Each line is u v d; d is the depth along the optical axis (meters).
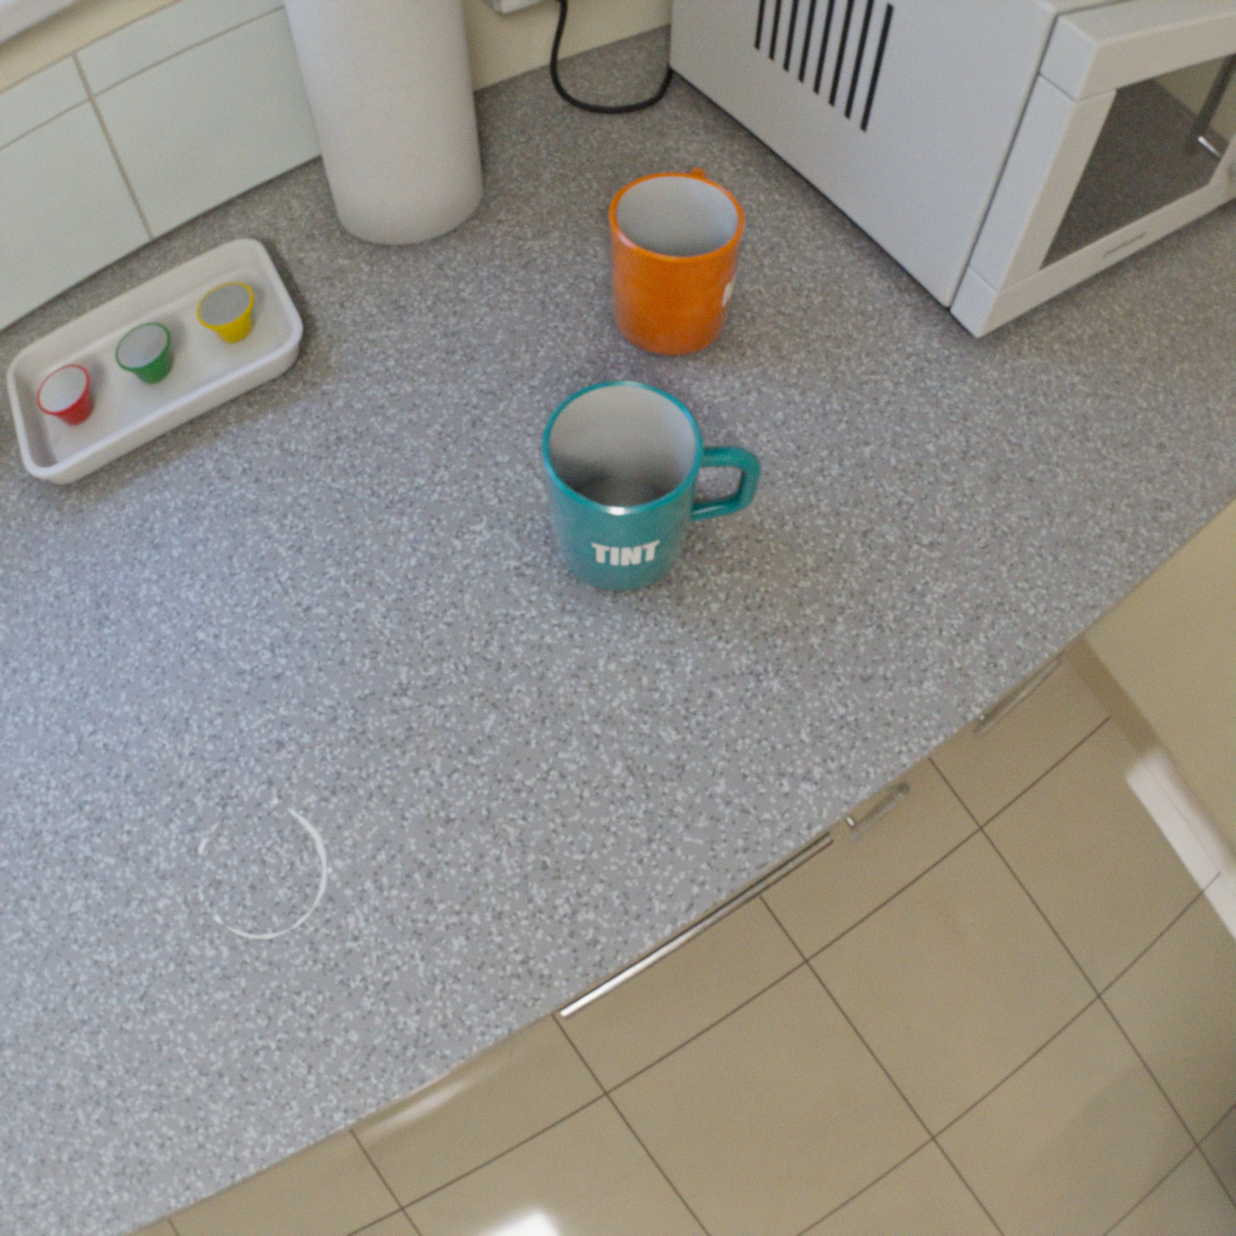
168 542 0.593
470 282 0.673
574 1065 1.296
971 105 0.511
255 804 0.527
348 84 0.554
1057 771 1.453
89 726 0.544
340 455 0.616
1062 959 1.333
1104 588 0.575
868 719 0.544
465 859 0.515
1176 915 1.349
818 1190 1.212
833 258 0.682
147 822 0.522
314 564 0.585
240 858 0.514
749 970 1.347
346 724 0.545
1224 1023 1.270
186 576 0.583
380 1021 0.480
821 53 0.594
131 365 0.611
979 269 0.592
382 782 0.532
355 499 0.603
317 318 0.663
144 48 0.557
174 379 0.640
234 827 0.521
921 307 0.664
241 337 0.647
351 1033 0.477
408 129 0.595
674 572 0.581
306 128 0.700
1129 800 1.429
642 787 0.530
